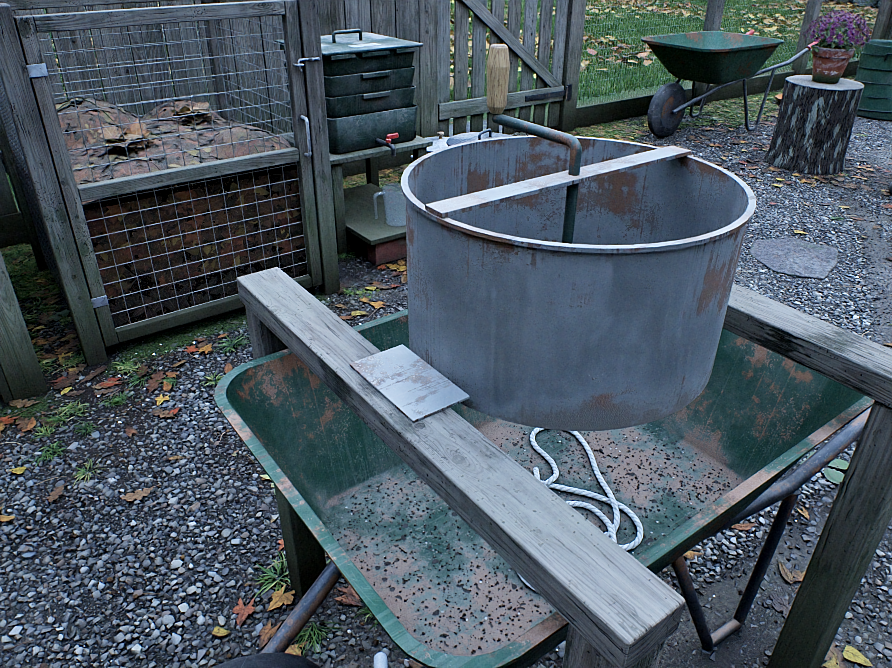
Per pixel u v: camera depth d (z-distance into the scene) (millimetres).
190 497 1633
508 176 1035
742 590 1405
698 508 1099
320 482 1096
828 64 3677
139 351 2182
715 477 1162
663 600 551
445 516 1082
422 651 618
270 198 2311
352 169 3722
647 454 1213
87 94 2555
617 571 576
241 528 1550
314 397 1080
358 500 1111
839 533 956
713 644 1277
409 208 803
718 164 3990
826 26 3574
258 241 2351
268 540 1521
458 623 913
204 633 1314
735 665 1258
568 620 576
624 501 1113
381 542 1035
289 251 2438
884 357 869
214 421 1884
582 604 552
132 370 2092
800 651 1073
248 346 2222
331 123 2596
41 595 1381
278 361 1041
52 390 1997
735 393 1170
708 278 726
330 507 1095
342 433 1113
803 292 2576
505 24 9189
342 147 2665
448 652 877
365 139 2708
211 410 1916
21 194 2537
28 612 1350
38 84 1733
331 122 2593
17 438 1807
